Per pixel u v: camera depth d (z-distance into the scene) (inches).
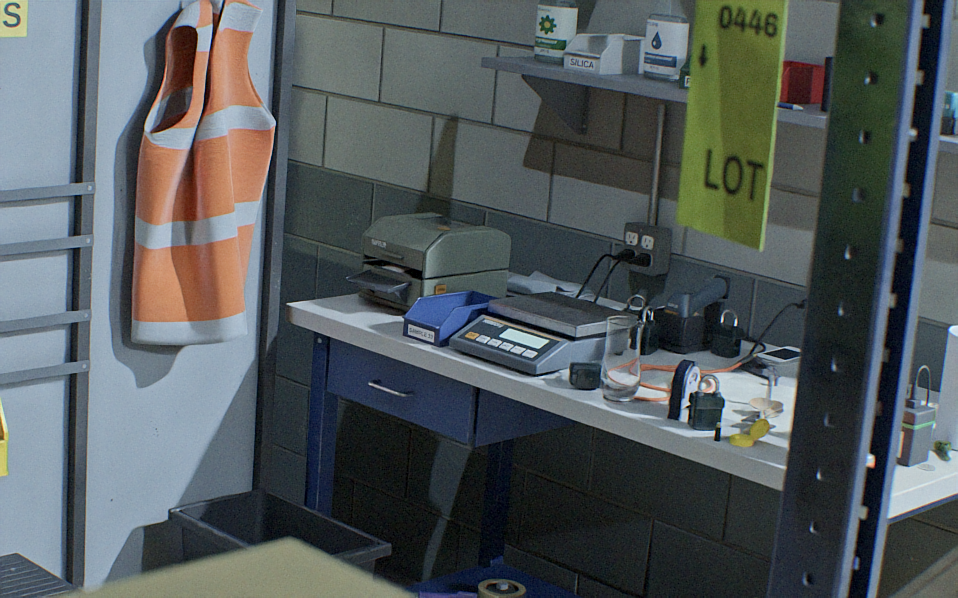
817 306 63.55
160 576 32.34
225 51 141.61
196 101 139.75
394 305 154.61
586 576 173.79
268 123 145.38
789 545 65.66
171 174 140.03
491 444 173.30
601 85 152.05
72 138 137.38
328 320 151.29
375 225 156.77
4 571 135.27
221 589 31.96
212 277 142.84
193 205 144.36
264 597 31.74
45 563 144.75
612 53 154.79
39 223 137.16
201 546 146.63
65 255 139.42
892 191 60.82
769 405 130.70
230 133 144.78
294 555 33.77
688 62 148.25
